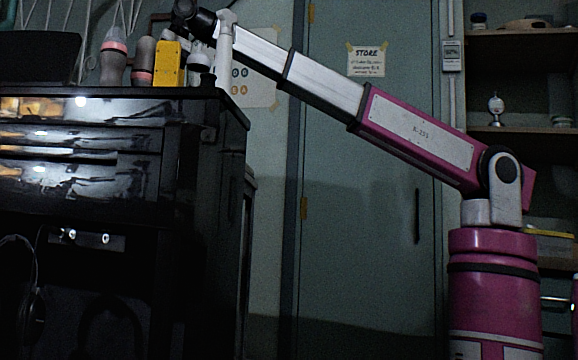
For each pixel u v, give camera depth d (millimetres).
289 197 2755
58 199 1478
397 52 2743
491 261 1751
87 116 1785
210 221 1544
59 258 1788
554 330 2010
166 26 3229
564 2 1784
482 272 1755
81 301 1725
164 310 1316
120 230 1441
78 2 4653
